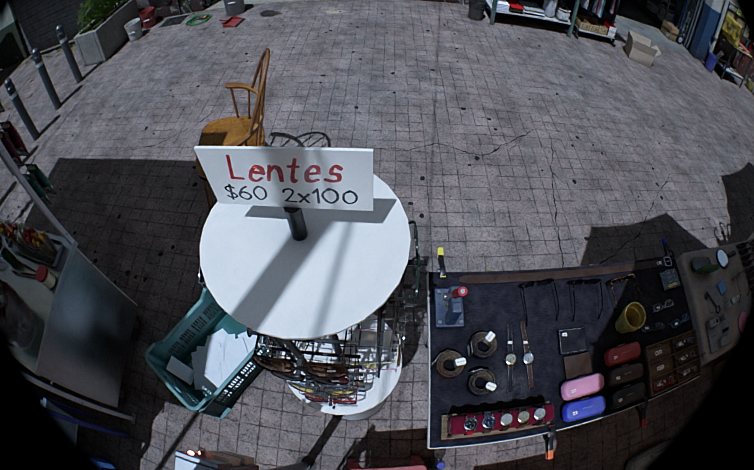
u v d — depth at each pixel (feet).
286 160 1.281
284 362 1.517
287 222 1.688
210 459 1.495
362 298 1.441
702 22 12.899
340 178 1.339
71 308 3.511
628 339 3.126
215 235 1.630
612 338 3.176
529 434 2.601
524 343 3.283
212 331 5.669
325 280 1.494
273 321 1.362
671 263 3.695
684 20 14.966
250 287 1.460
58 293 3.258
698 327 3.004
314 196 1.423
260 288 1.460
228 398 4.659
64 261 3.533
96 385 3.604
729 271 3.410
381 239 1.630
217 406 4.450
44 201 3.275
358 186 1.367
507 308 3.579
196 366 5.135
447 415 2.811
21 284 3.144
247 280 1.482
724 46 13.120
